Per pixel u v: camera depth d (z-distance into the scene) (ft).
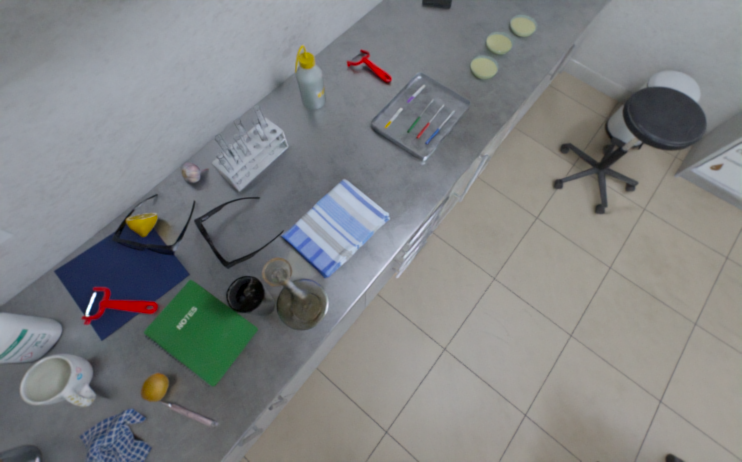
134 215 2.913
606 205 6.304
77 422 2.440
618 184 6.765
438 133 3.418
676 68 6.505
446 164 3.304
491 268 6.053
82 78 2.176
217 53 2.795
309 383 5.286
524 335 5.661
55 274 2.798
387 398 5.251
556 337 5.668
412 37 3.892
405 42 3.860
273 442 4.990
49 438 2.406
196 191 3.107
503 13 4.085
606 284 6.025
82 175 2.546
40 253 2.678
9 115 2.025
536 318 5.768
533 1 4.175
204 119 3.099
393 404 5.224
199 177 3.080
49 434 2.414
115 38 2.181
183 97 2.796
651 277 6.101
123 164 2.744
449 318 5.717
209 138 3.285
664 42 6.339
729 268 6.217
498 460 5.014
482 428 5.152
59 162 2.372
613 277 6.075
